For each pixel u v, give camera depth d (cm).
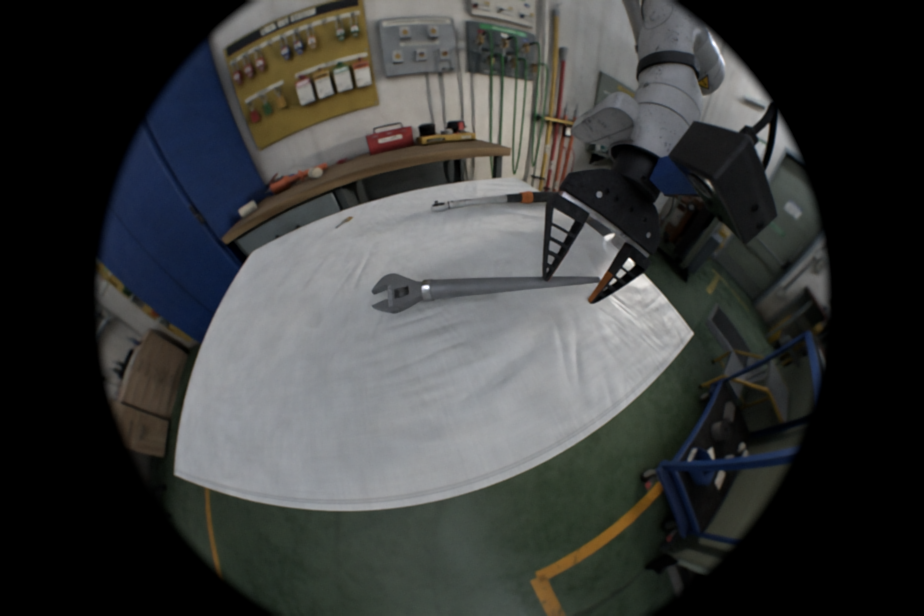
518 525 48.4
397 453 12.4
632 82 64.4
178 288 33.7
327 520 44.8
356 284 24.7
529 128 97.2
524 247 28.0
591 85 71.6
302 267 28.7
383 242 30.8
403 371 17.1
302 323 20.8
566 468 62.7
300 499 8.4
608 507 45.3
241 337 19.3
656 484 44.2
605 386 14.7
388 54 43.5
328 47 30.5
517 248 27.9
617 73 60.5
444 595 25.2
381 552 38.7
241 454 9.4
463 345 18.6
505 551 40.4
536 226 32.0
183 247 28.2
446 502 57.5
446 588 28.0
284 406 14.0
